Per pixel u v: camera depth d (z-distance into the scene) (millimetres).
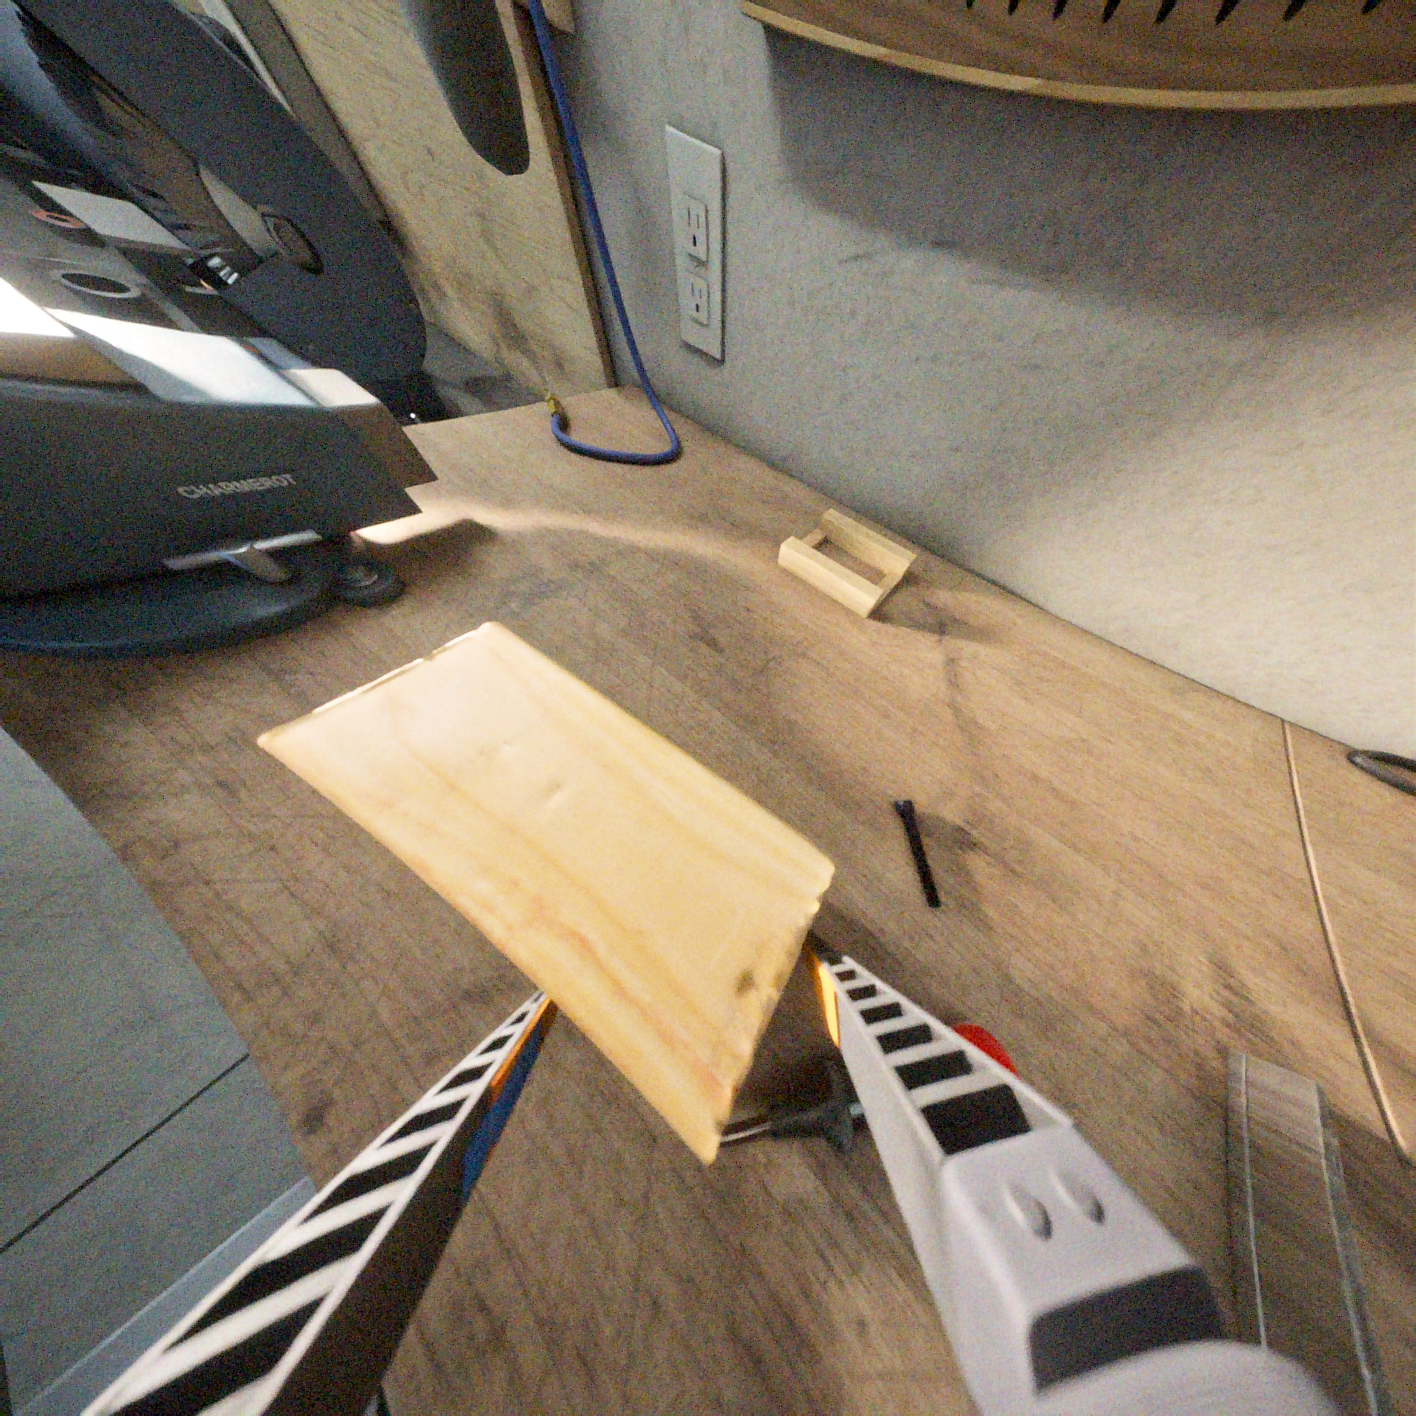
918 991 182
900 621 330
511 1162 140
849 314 319
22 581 200
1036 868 224
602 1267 133
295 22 506
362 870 178
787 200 305
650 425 463
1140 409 260
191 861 175
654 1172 143
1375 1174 180
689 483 405
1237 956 215
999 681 306
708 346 410
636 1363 127
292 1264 62
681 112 320
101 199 355
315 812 189
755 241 332
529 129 389
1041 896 215
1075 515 311
